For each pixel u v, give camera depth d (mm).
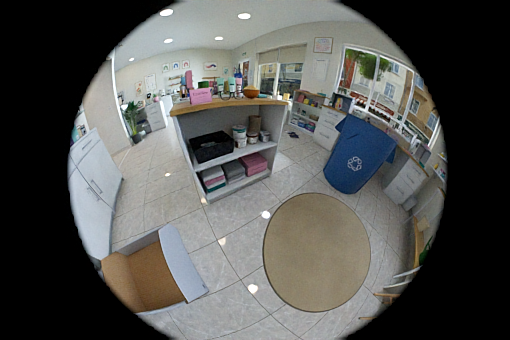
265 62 2535
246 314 270
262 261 544
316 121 1955
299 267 505
